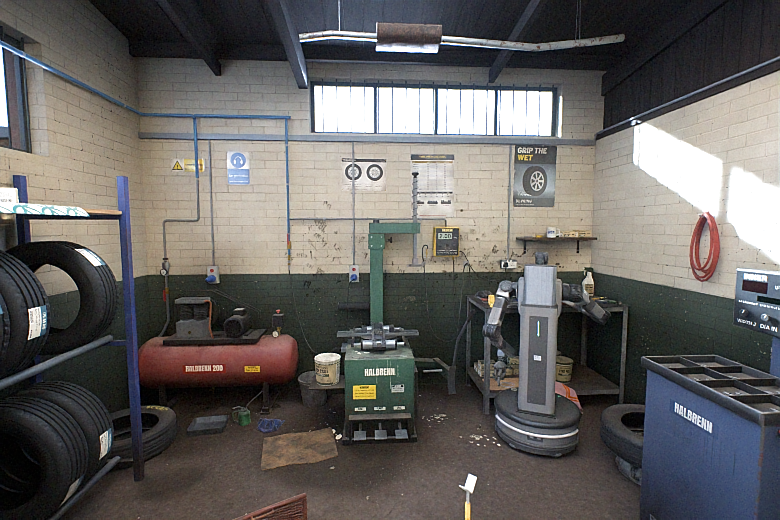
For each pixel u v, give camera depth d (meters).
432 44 2.459
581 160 3.636
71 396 1.933
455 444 2.681
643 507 1.882
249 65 3.364
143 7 2.797
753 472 1.344
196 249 3.459
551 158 3.612
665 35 2.820
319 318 3.586
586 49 3.370
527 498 2.145
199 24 2.991
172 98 3.342
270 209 3.475
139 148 3.332
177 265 3.459
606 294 3.478
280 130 3.426
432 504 2.099
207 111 3.371
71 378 2.554
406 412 2.703
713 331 2.404
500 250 3.653
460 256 3.631
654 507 1.810
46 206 1.636
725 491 1.450
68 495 1.796
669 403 1.717
